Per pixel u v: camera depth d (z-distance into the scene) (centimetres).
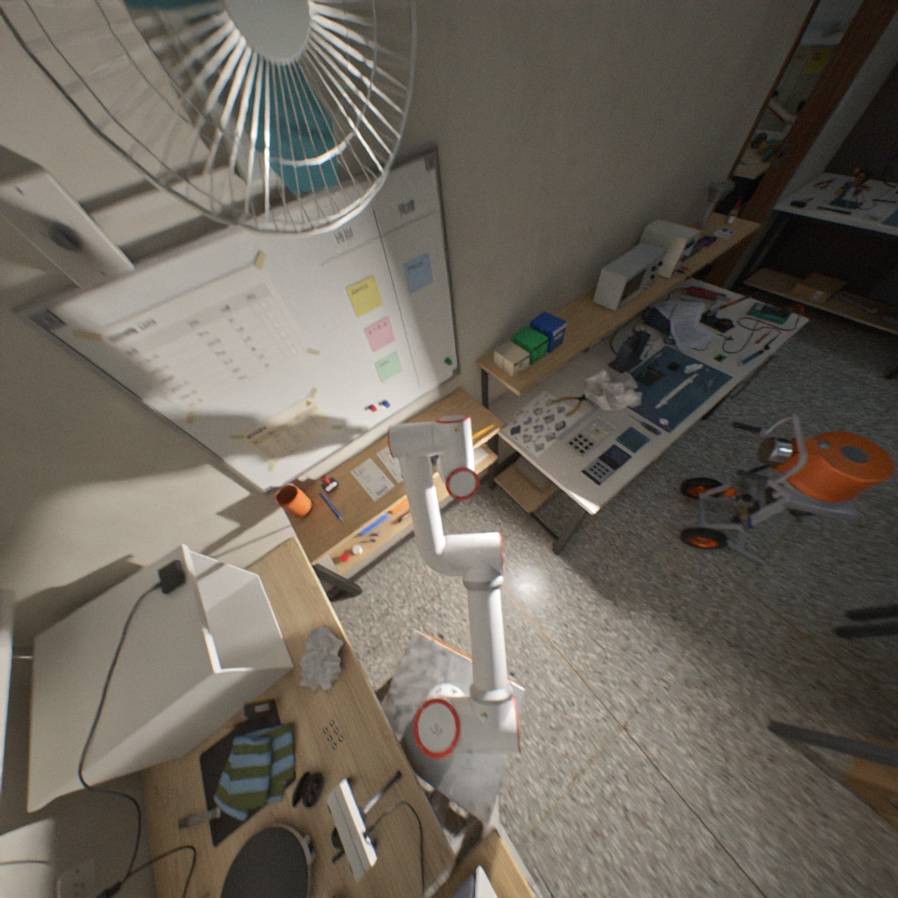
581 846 118.1
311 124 37.6
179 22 32.6
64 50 36.5
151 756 75.1
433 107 61.1
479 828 123.7
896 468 177.9
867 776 113.6
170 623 73.2
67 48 36.5
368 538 120.4
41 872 62.1
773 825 115.2
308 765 82.4
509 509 193.0
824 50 192.3
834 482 111.0
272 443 86.0
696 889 109.8
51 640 74.4
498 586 87.5
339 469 108.9
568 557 173.8
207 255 54.1
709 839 115.3
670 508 181.4
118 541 78.6
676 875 111.9
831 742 104.7
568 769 129.5
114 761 66.2
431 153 64.4
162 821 80.0
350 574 170.9
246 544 107.0
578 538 178.6
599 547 174.6
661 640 148.8
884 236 179.7
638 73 83.3
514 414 138.9
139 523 79.0
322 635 98.1
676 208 135.7
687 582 160.3
